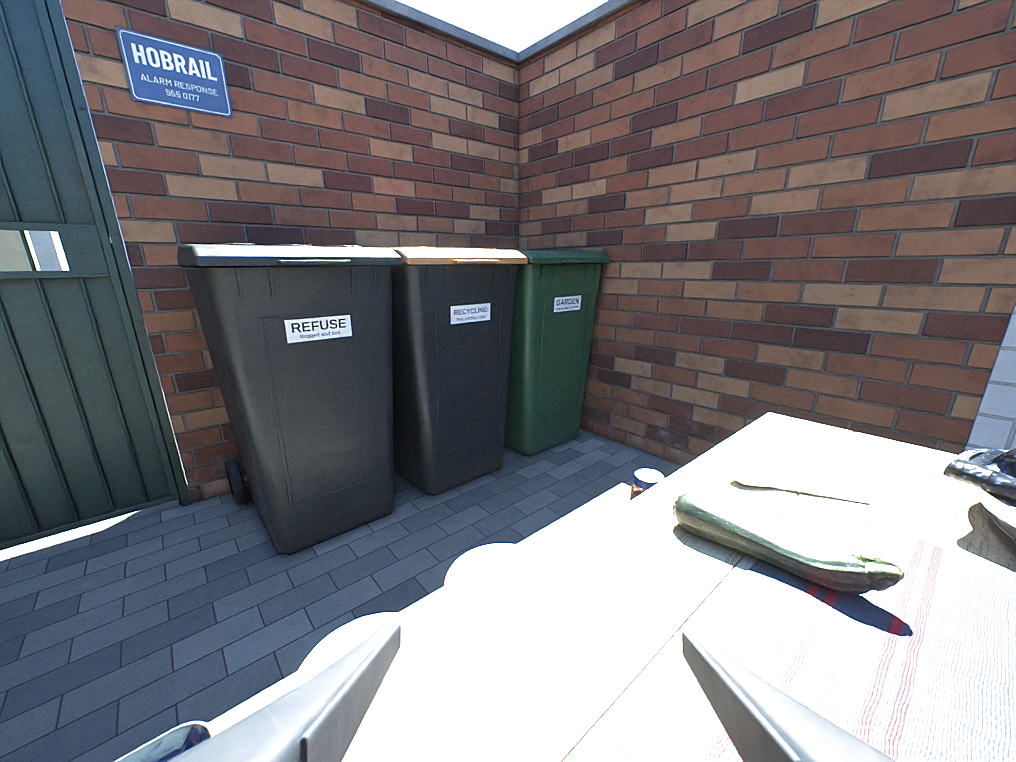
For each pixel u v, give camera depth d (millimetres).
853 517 442
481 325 1733
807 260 1533
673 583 356
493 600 340
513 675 278
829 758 61
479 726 247
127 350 1566
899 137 1290
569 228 2327
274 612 1223
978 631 305
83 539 1565
